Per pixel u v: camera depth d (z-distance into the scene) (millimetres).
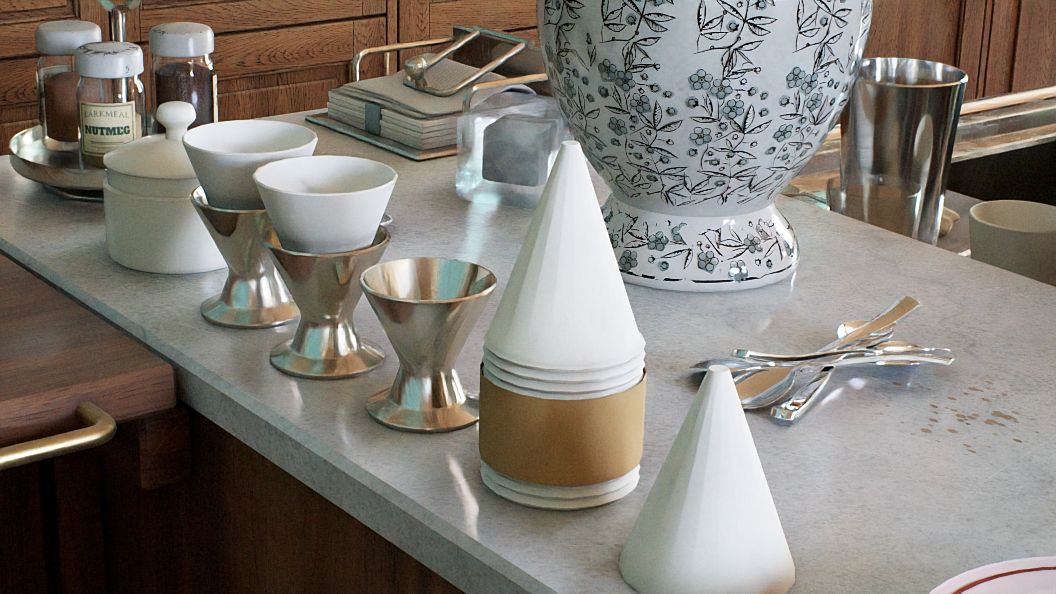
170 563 1131
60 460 1169
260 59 2950
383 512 906
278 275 1120
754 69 1100
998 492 915
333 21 3024
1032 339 1114
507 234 1280
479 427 908
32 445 965
